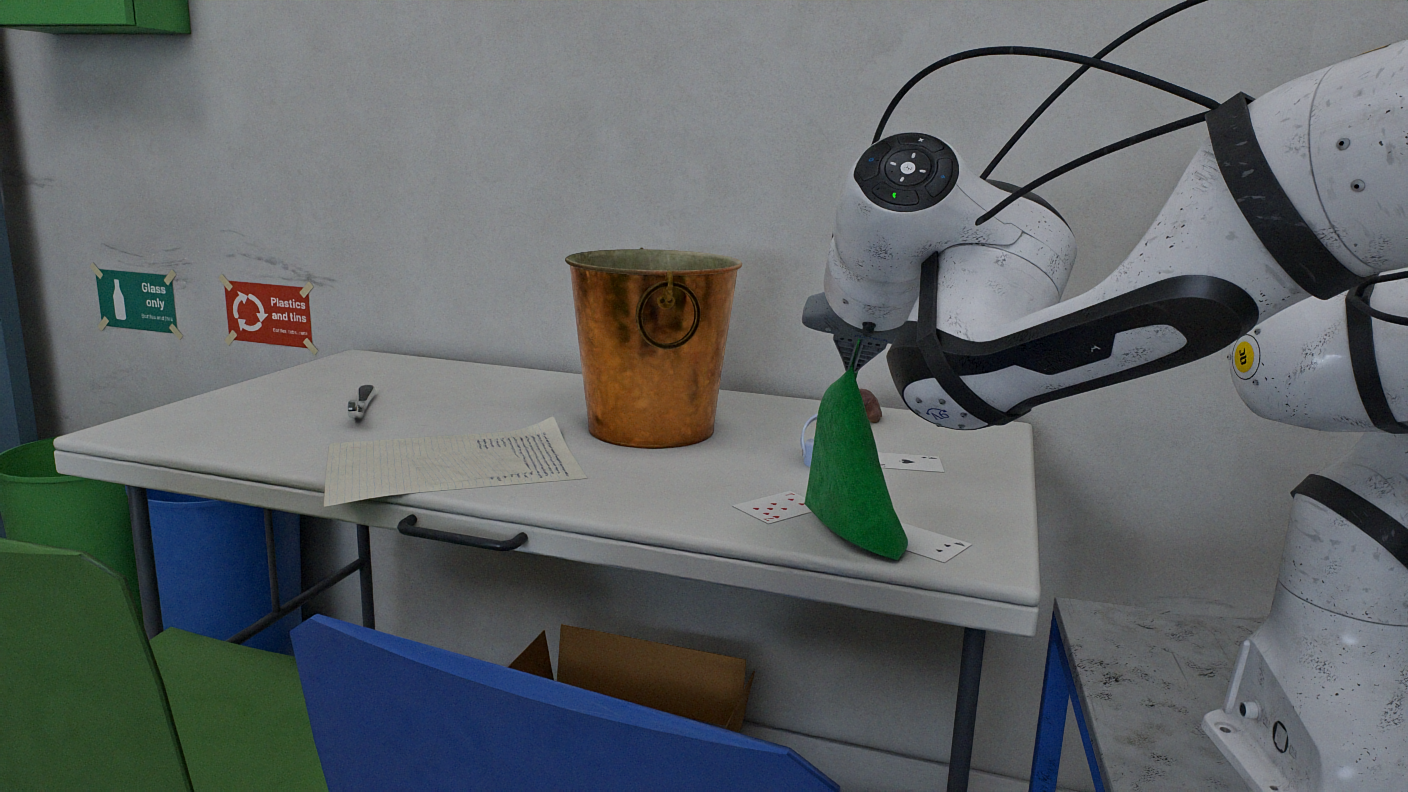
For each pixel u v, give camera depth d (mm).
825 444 1005
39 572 750
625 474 1180
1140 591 1514
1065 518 1523
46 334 2093
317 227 1819
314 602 2040
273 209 1839
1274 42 1292
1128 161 1378
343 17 1700
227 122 1825
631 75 1568
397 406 1439
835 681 1712
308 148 1784
